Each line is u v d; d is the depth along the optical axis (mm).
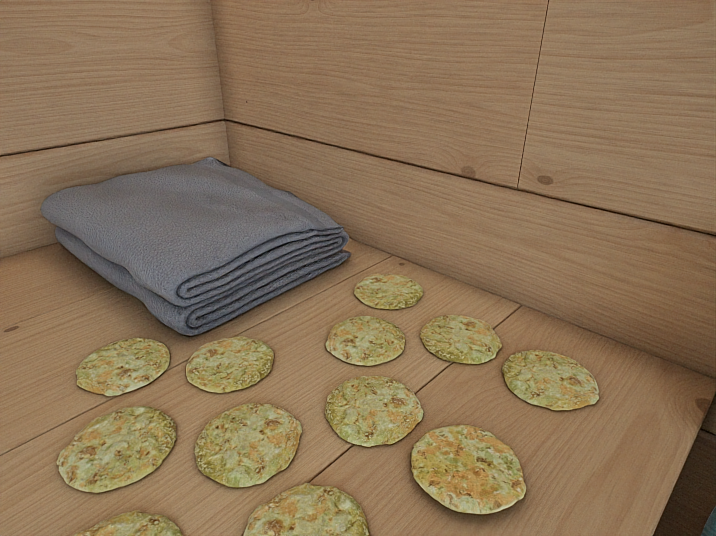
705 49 339
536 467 323
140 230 466
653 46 357
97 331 457
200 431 350
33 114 571
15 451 336
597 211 423
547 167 437
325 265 549
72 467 317
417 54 487
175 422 357
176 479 315
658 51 356
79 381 390
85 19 579
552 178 437
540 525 288
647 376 403
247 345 426
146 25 627
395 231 586
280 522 281
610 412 367
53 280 541
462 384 393
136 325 465
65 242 573
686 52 346
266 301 503
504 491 295
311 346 436
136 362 406
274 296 506
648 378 401
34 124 574
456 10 446
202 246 450
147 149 676
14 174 576
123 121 643
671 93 359
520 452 334
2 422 359
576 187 426
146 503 300
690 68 347
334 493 299
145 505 299
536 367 400
